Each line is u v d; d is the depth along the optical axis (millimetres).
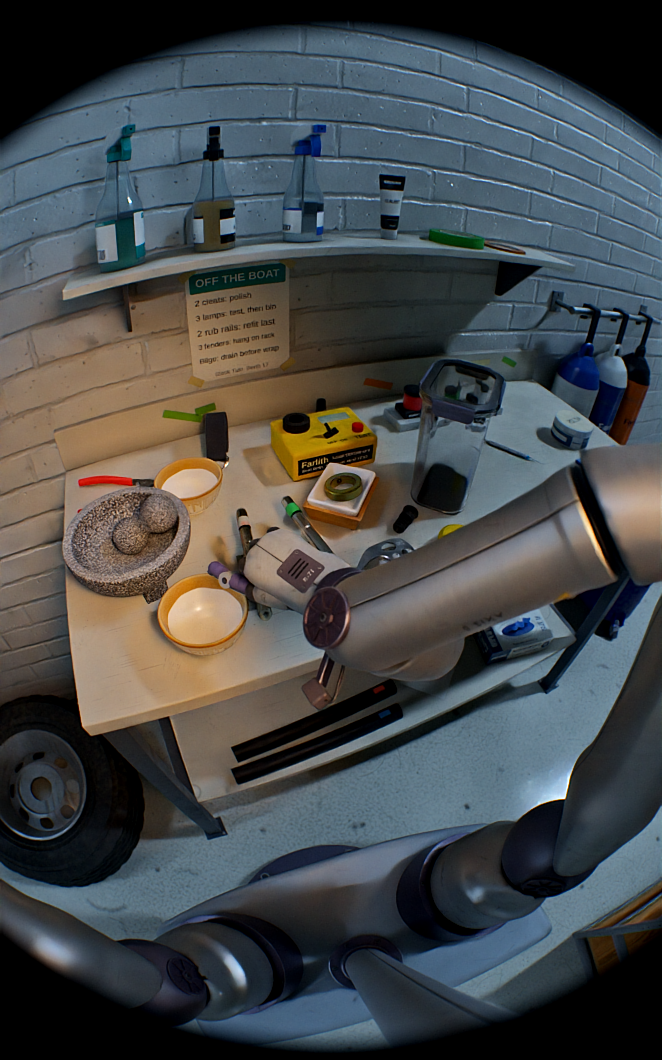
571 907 944
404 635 300
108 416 882
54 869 852
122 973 199
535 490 256
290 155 670
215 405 978
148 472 909
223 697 602
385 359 1088
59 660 1291
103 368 826
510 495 893
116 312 762
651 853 1022
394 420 1037
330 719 1151
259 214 743
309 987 355
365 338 1036
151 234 686
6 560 989
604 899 938
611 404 1344
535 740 1410
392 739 1433
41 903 213
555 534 233
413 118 670
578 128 742
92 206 592
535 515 244
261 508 839
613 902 920
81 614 655
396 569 308
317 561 479
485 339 1169
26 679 1279
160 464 928
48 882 838
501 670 1285
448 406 683
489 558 259
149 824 1165
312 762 1086
